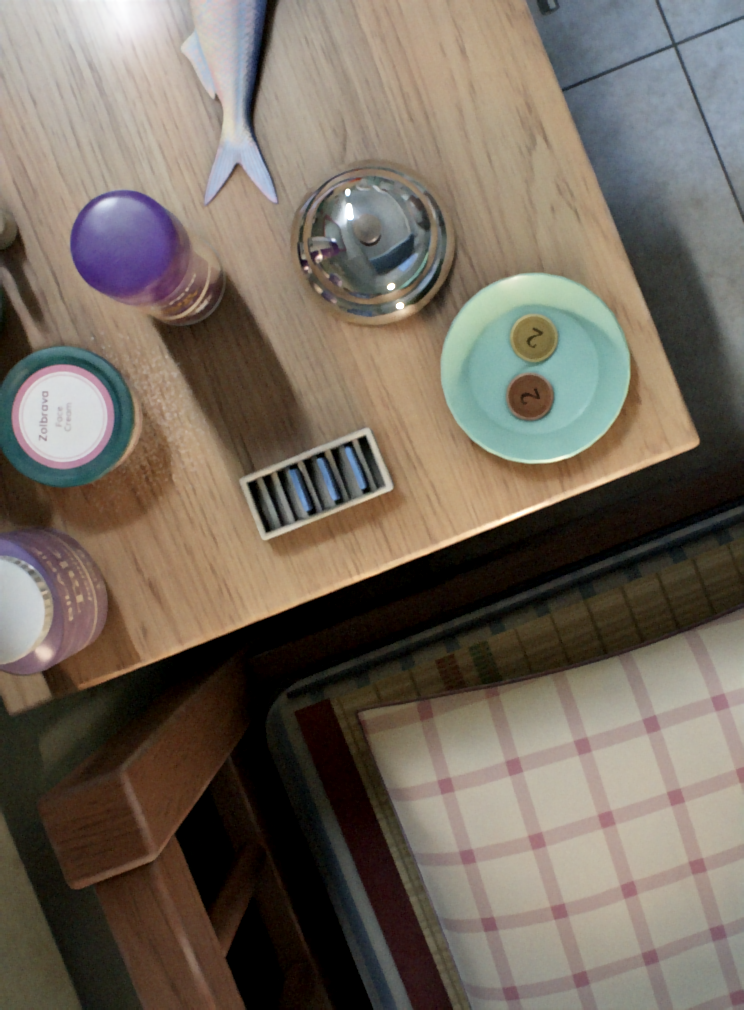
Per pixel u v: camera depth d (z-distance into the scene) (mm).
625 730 1099
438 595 1347
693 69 1620
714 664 1111
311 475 894
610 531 1339
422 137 888
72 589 824
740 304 1626
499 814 1097
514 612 1250
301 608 1654
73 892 968
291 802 1269
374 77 888
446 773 1116
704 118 1622
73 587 828
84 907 977
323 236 851
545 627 1229
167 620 903
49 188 898
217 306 896
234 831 1218
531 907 1089
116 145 895
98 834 857
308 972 1202
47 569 799
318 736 1238
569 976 1086
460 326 873
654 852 1081
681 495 1336
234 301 895
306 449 896
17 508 904
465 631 1253
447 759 1118
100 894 879
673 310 1628
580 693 1122
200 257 807
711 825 1083
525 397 884
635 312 887
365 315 881
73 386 849
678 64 1620
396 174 861
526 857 1088
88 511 902
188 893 920
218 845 1383
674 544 1236
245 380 896
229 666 1275
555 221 887
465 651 1232
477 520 894
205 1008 878
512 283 870
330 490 857
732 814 1085
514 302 882
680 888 1083
